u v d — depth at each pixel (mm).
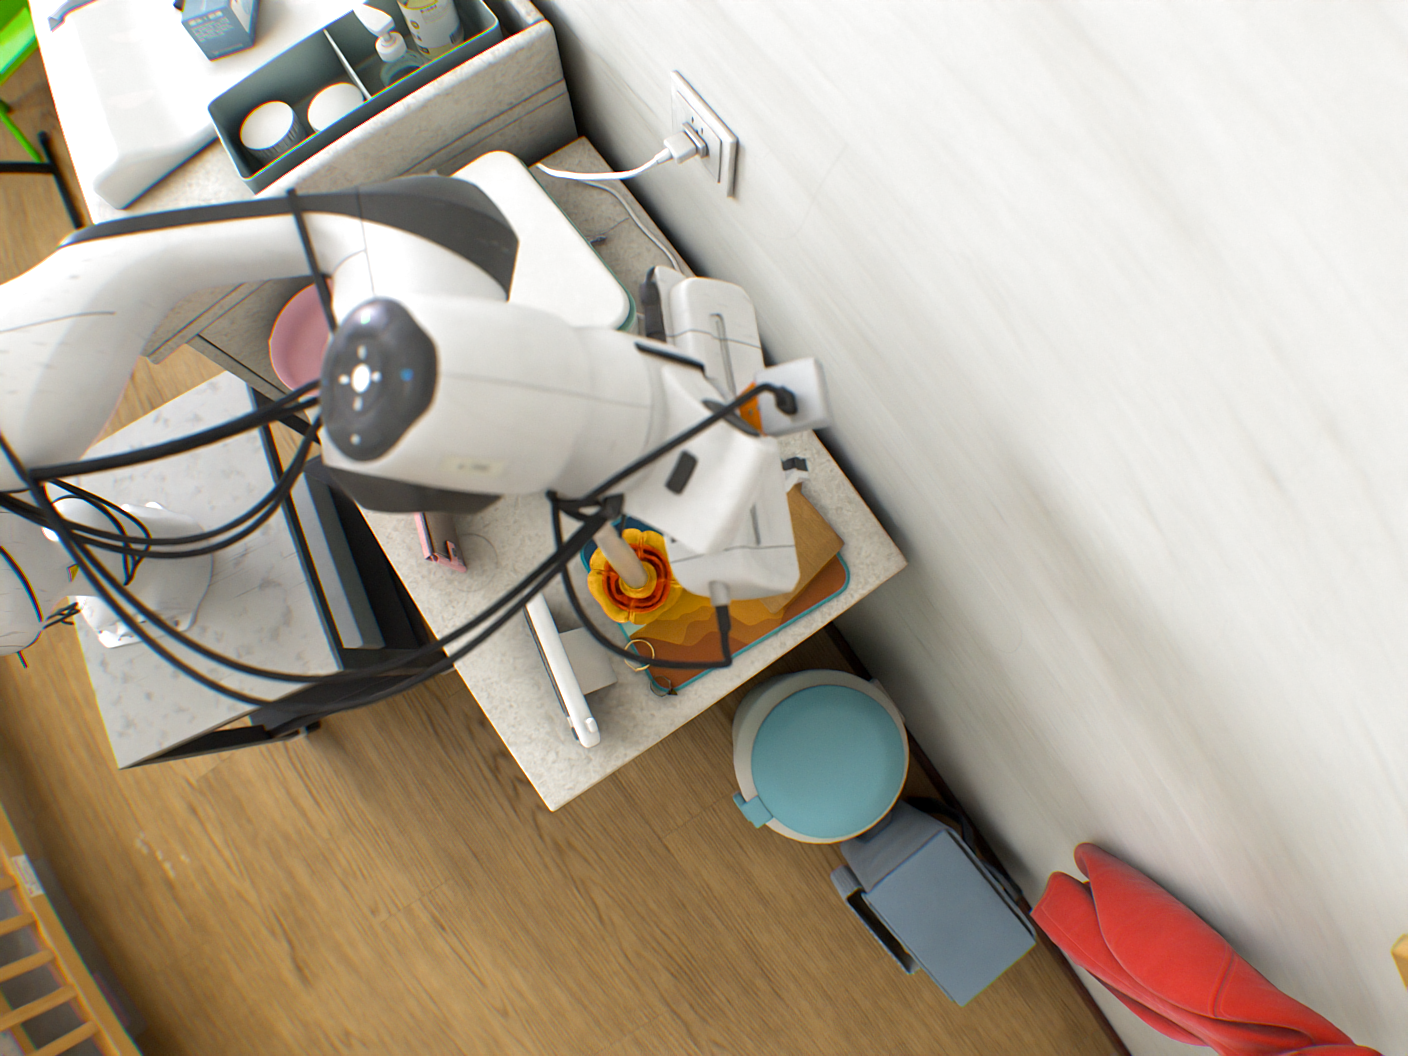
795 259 648
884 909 1185
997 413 511
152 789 1509
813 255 613
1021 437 501
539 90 793
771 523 490
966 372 515
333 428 323
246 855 1495
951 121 366
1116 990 667
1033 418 474
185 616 957
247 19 758
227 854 1493
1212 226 265
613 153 903
